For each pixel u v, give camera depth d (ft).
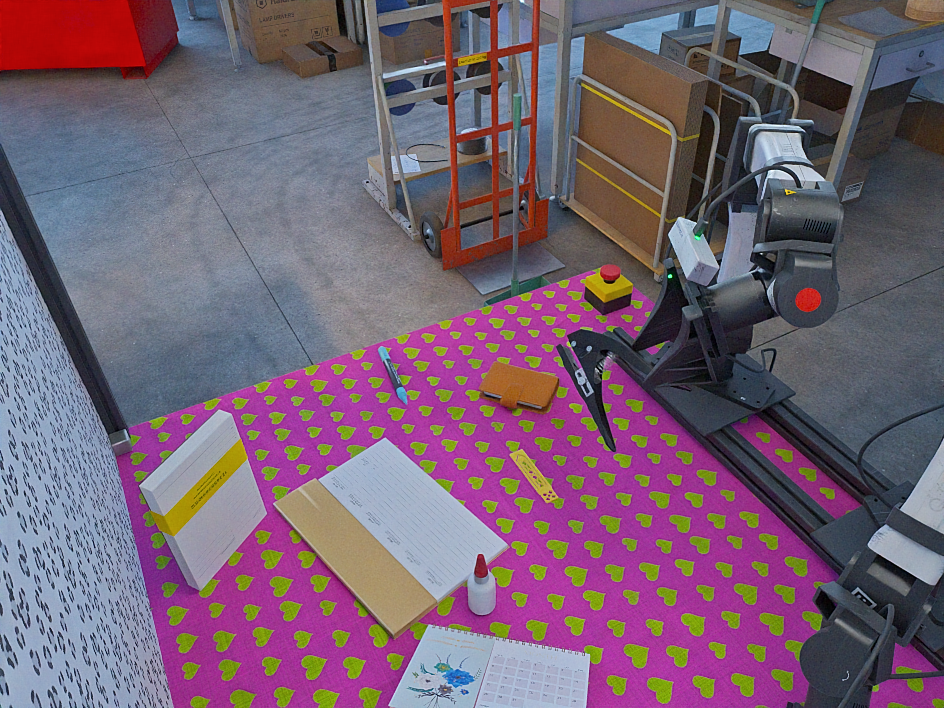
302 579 3.529
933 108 12.023
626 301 5.017
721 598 3.401
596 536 3.671
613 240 10.177
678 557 3.569
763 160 3.014
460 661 3.054
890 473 7.238
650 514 3.762
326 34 16.452
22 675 1.474
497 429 4.230
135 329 9.235
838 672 2.314
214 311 9.474
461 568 3.521
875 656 2.237
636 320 4.945
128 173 12.407
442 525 3.710
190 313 9.455
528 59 15.949
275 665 3.213
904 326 8.914
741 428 4.190
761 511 3.759
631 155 9.497
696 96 8.328
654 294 9.517
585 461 4.036
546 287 5.250
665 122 8.548
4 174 3.197
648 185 9.194
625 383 4.490
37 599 1.753
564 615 3.356
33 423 2.385
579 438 4.163
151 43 15.703
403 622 3.303
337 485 3.919
